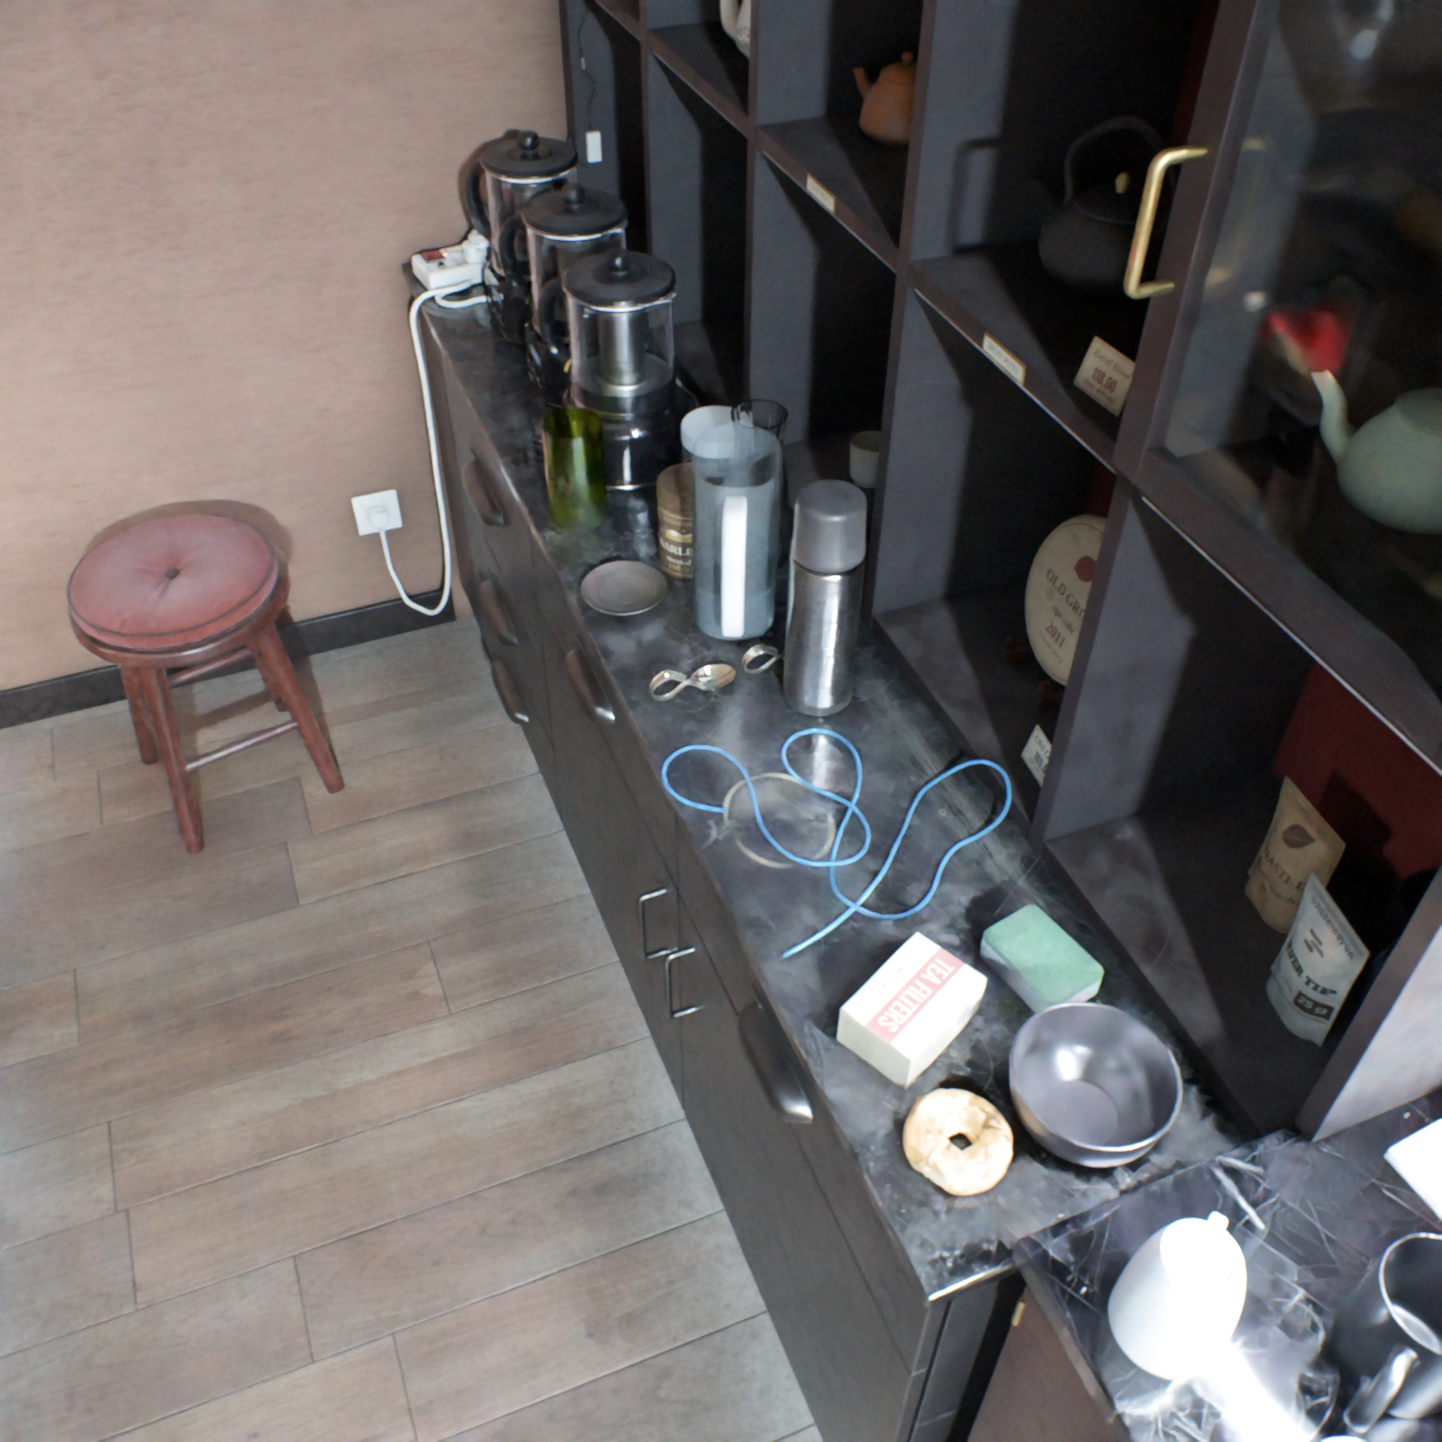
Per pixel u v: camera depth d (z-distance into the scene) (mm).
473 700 2645
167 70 1977
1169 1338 877
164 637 2063
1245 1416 891
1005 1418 1140
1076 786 1278
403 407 2472
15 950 2204
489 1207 1887
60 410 2241
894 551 1519
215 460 2402
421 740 2564
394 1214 1879
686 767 1425
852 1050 1174
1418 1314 930
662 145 1896
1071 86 1220
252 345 2292
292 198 2161
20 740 2560
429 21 2067
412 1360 1735
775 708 1491
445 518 2661
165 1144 1954
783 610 1616
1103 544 1094
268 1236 1855
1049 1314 958
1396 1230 984
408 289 2331
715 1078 1624
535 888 2303
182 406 2315
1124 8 1189
